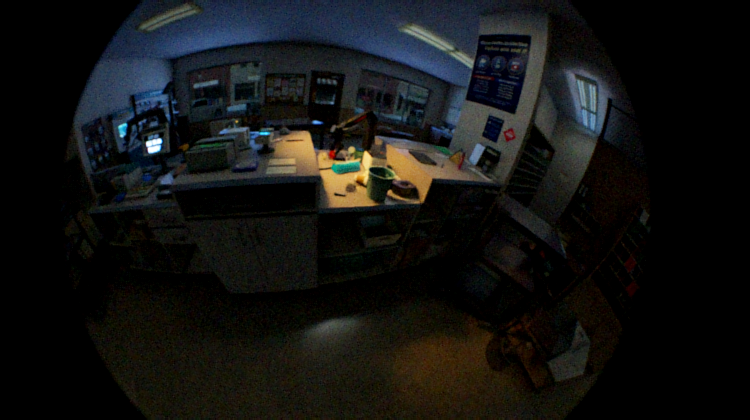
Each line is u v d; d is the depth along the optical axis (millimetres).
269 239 883
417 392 766
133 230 625
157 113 781
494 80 1169
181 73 2705
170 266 981
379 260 1673
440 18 1400
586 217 1042
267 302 1211
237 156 824
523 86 896
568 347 387
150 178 797
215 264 866
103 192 397
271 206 775
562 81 1012
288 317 1154
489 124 1386
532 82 793
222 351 768
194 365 578
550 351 440
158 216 688
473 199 1256
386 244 1323
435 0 1022
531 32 536
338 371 884
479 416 490
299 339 1031
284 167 773
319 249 1187
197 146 640
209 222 698
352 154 1560
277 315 1144
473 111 1542
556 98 1604
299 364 876
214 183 604
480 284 1412
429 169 1089
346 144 5119
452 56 2568
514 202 1112
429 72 4889
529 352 800
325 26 2441
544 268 1514
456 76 4153
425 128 6747
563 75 877
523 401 435
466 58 2360
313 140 5011
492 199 1464
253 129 4882
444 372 881
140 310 614
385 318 1279
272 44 3443
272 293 1288
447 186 1265
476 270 1565
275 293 1296
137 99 1494
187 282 1077
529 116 941
